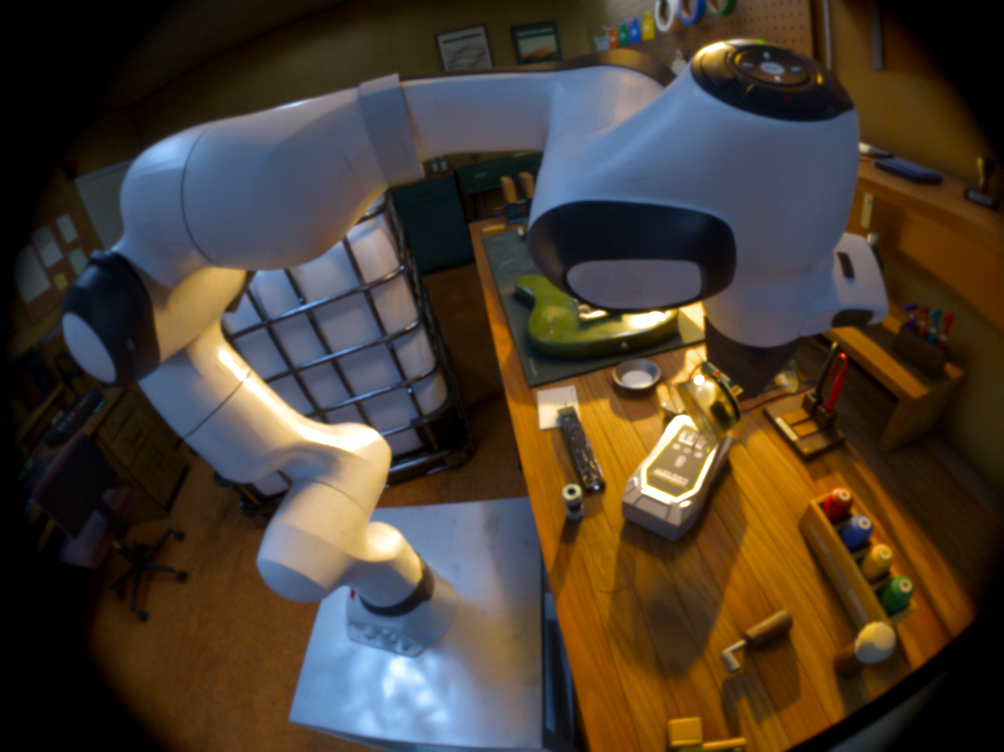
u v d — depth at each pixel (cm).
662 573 49.0
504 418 212.8
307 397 150.8
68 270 195.9
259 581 155.6
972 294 41.4
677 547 51.3
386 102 22.8
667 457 57.5
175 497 207.4
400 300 147.6
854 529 38.3
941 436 51.8
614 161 17.6
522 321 104.1
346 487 47.7
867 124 50.6
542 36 305.5
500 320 108.3
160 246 22.9
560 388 81.6
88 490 120.1
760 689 34.9
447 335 292.6
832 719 29.4
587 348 84.4
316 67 287.7
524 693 55.5
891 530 43.8
